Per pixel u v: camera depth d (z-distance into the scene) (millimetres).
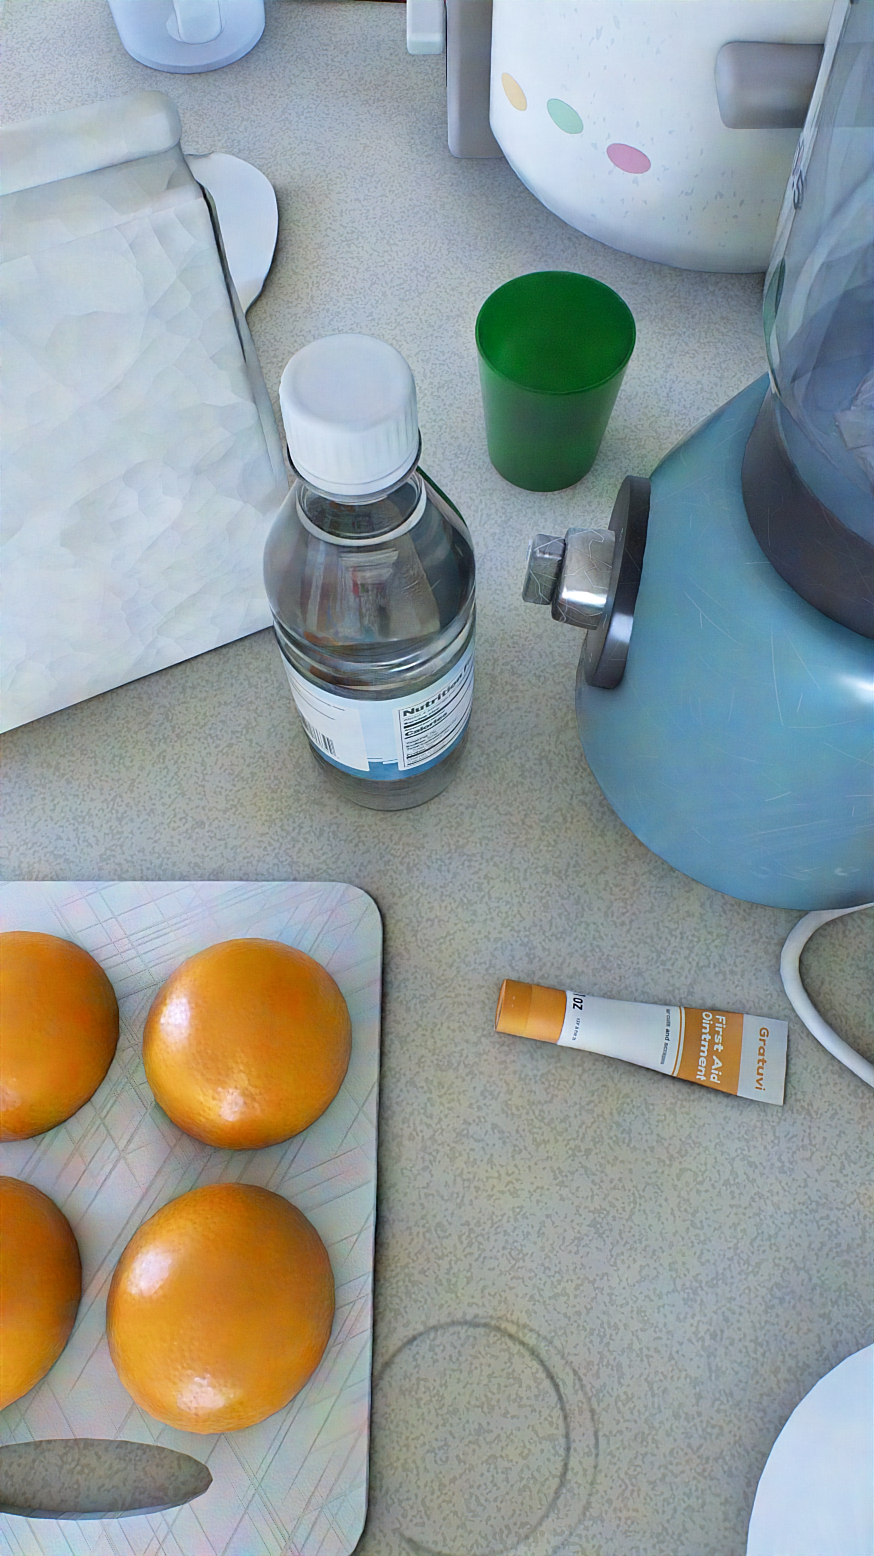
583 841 421
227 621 441
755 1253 365
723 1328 357
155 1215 351
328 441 245
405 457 259
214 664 452
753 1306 359
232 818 426
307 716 364
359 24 603
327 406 245
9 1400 337
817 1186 373
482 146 525
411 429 254
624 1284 362
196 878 417
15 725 436
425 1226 369
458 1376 352
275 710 443
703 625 308
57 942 384
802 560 279
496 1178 375
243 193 547
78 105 580
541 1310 359
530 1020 375
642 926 408
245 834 423
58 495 334
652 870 416
